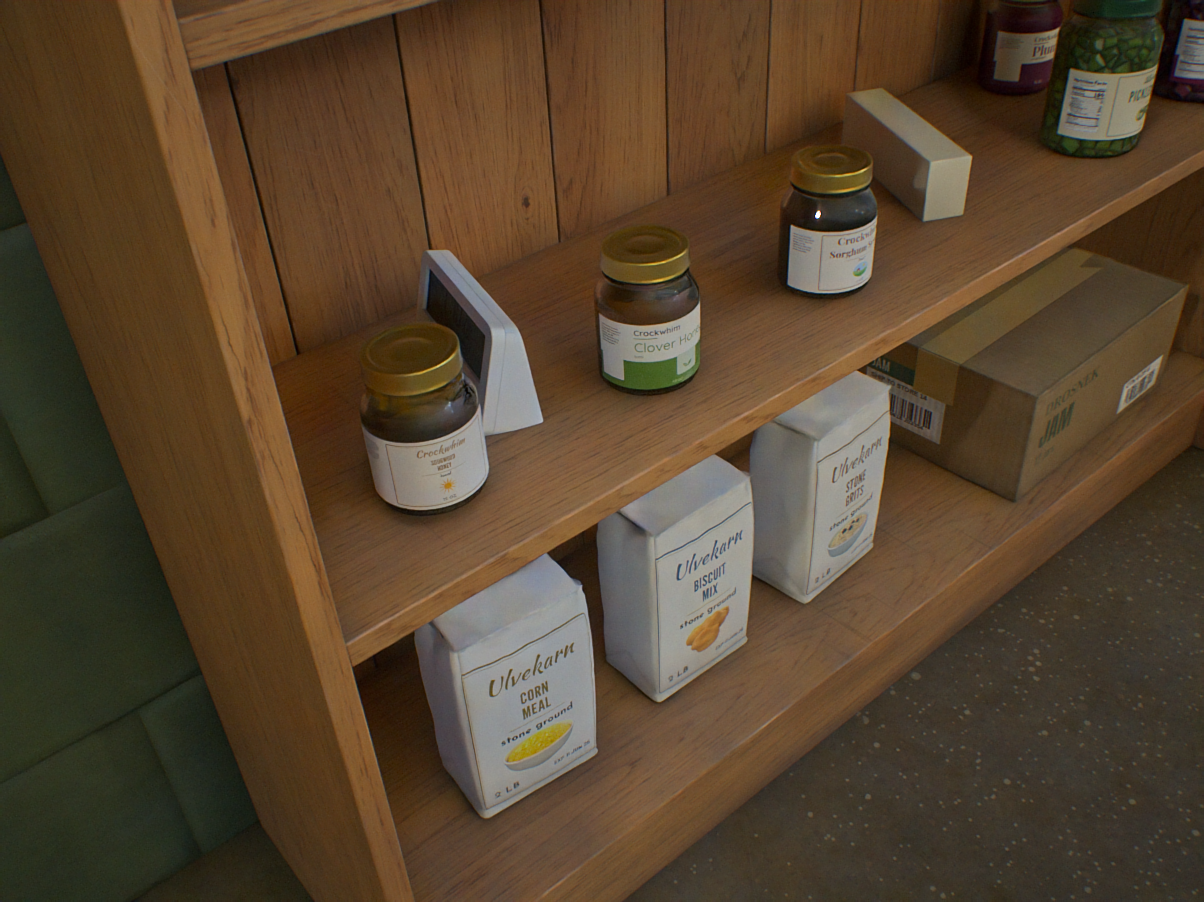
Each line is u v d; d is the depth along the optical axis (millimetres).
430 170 839
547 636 831
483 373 712
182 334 509
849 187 791
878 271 872
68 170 546
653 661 953
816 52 1050
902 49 1128
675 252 711
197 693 944
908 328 818
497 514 673
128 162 458
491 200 888
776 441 986
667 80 950
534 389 727
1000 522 1139
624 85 921
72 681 859
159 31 397
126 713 909
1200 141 1017
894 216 944
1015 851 982
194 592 788
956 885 960
